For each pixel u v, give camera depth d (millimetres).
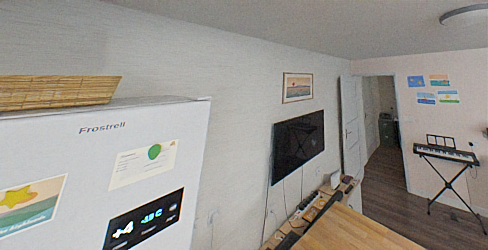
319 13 1142
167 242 563
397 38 1881
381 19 1278
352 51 2673
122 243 486
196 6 1003
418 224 2141
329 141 2631
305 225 1598
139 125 548
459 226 2101
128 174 514
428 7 1079
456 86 2682
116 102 678
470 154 2315
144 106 571
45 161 410
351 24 1380
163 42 1114
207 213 1178
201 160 676
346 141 2751
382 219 2229
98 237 455
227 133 1369
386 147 4592
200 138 684
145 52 1035
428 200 2523
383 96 5514
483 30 1628
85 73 842
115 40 940
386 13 1164
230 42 1505
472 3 1034
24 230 378
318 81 2619
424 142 2771
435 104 2787
